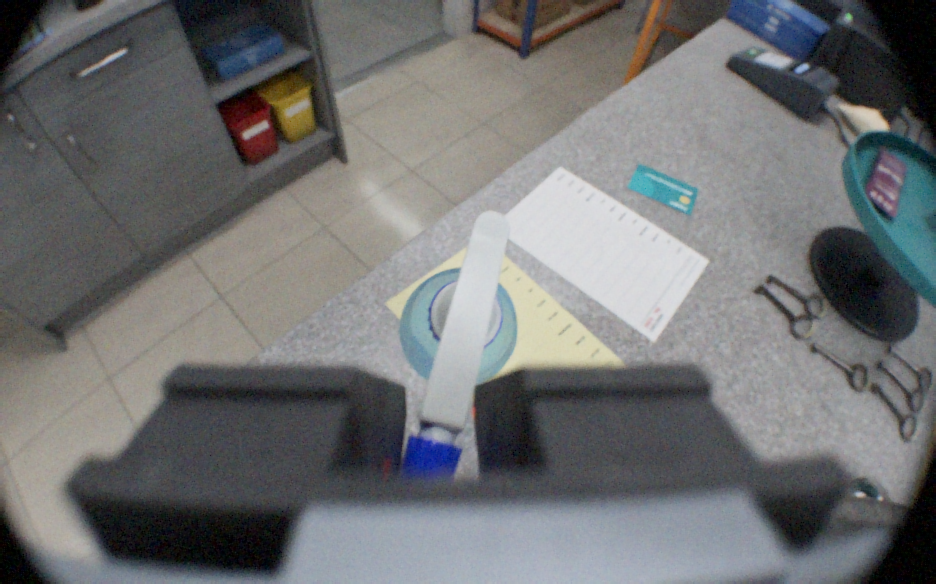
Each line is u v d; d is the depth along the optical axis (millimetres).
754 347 441
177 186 1353
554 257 489
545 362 424
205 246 1631
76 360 1372
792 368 430
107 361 1376
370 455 70
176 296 1516
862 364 427
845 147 632
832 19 757
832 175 593
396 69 2256
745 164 589
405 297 455
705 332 449
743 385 419
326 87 1563
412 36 2434
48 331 1313
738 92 684
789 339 448
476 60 2327
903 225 385
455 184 1842
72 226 1160
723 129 627
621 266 487
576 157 576
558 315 452
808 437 392
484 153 1947
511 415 68
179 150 1281
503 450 77
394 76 2223
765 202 552
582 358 428
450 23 2384
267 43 1355
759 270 494
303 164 1781
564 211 525
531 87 2219
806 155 611
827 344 446
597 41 2502
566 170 562
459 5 2272
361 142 1954
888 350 444
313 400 55
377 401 78
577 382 56
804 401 412
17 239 1047
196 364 57
